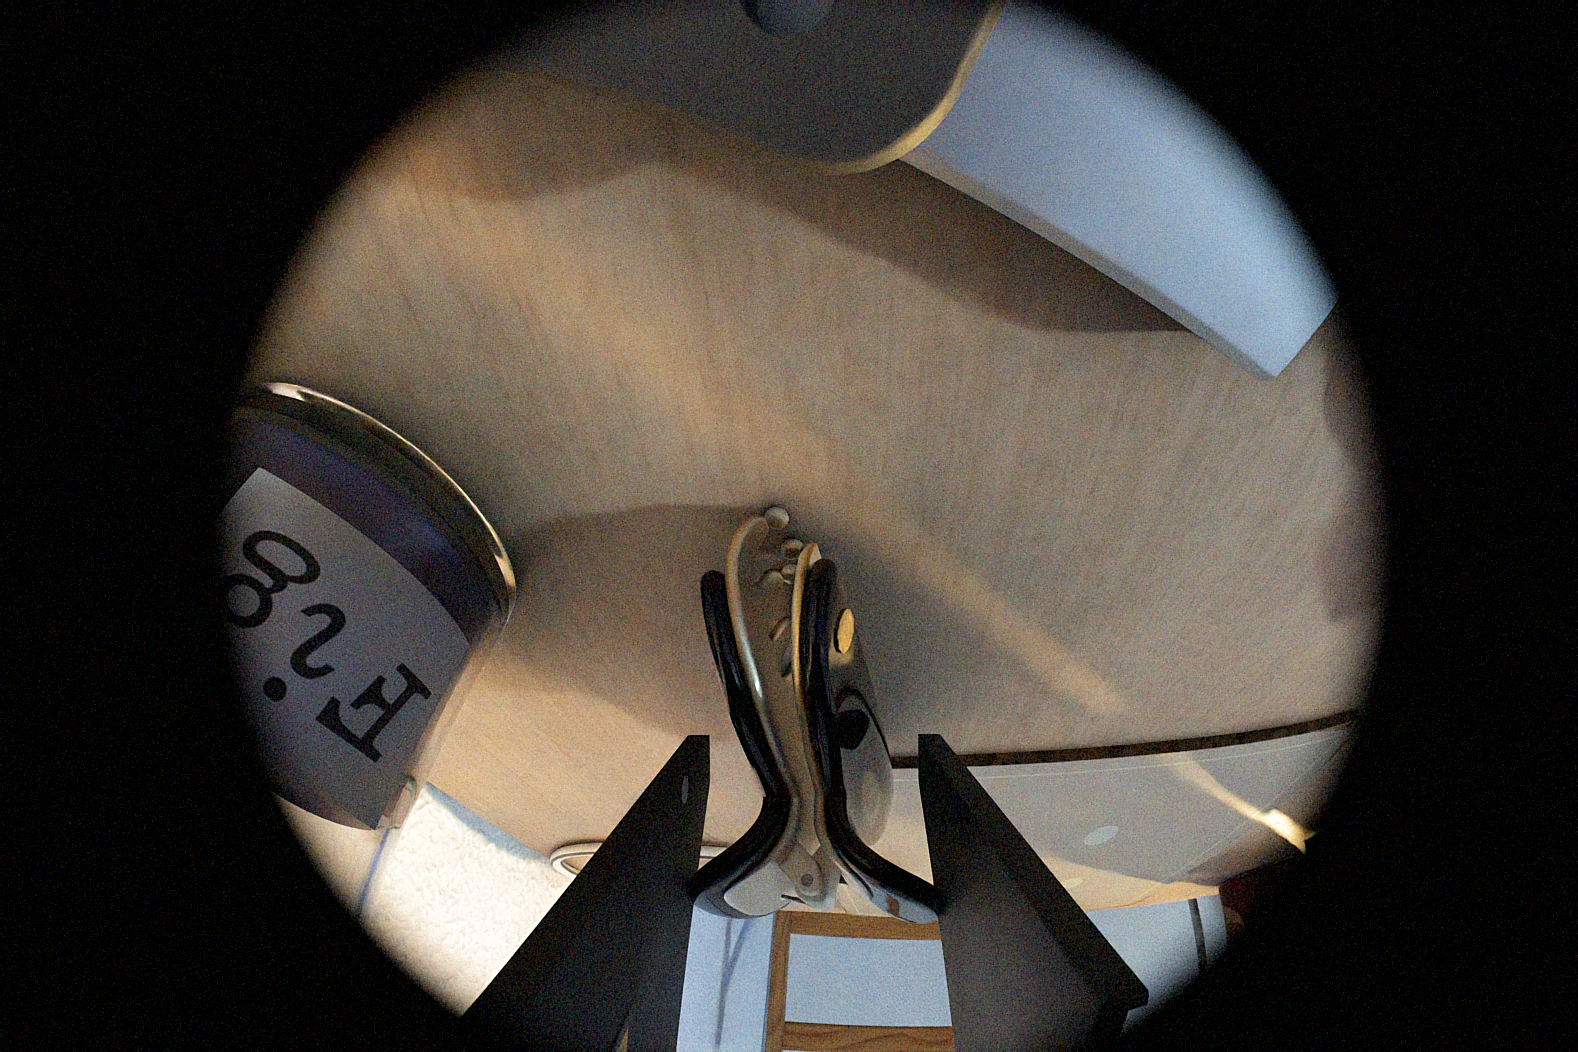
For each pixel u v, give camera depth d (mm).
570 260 66
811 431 83
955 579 105
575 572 111
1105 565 99
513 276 68
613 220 62
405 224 62
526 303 70
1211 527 91
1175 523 91
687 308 70
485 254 65
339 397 82
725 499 94
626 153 57
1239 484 83
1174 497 87
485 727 177
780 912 837
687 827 84
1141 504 88
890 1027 736
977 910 63
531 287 69
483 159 57
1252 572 98
